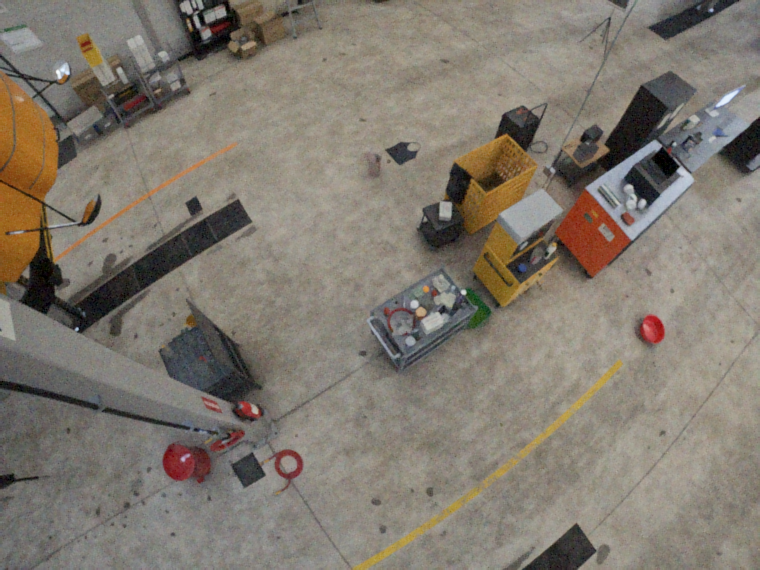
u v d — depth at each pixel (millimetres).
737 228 5211
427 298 3747
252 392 4270
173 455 3527
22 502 3642
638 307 4656
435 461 4001
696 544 3496
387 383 4323
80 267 4869
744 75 6882
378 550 3637
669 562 3434
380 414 4194
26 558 3433
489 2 7516
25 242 2167
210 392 3771
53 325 1178
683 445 3938
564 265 4878
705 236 5125
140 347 4442
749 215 5326
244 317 4603
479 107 5962
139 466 3894
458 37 6798
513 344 4485
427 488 3892
